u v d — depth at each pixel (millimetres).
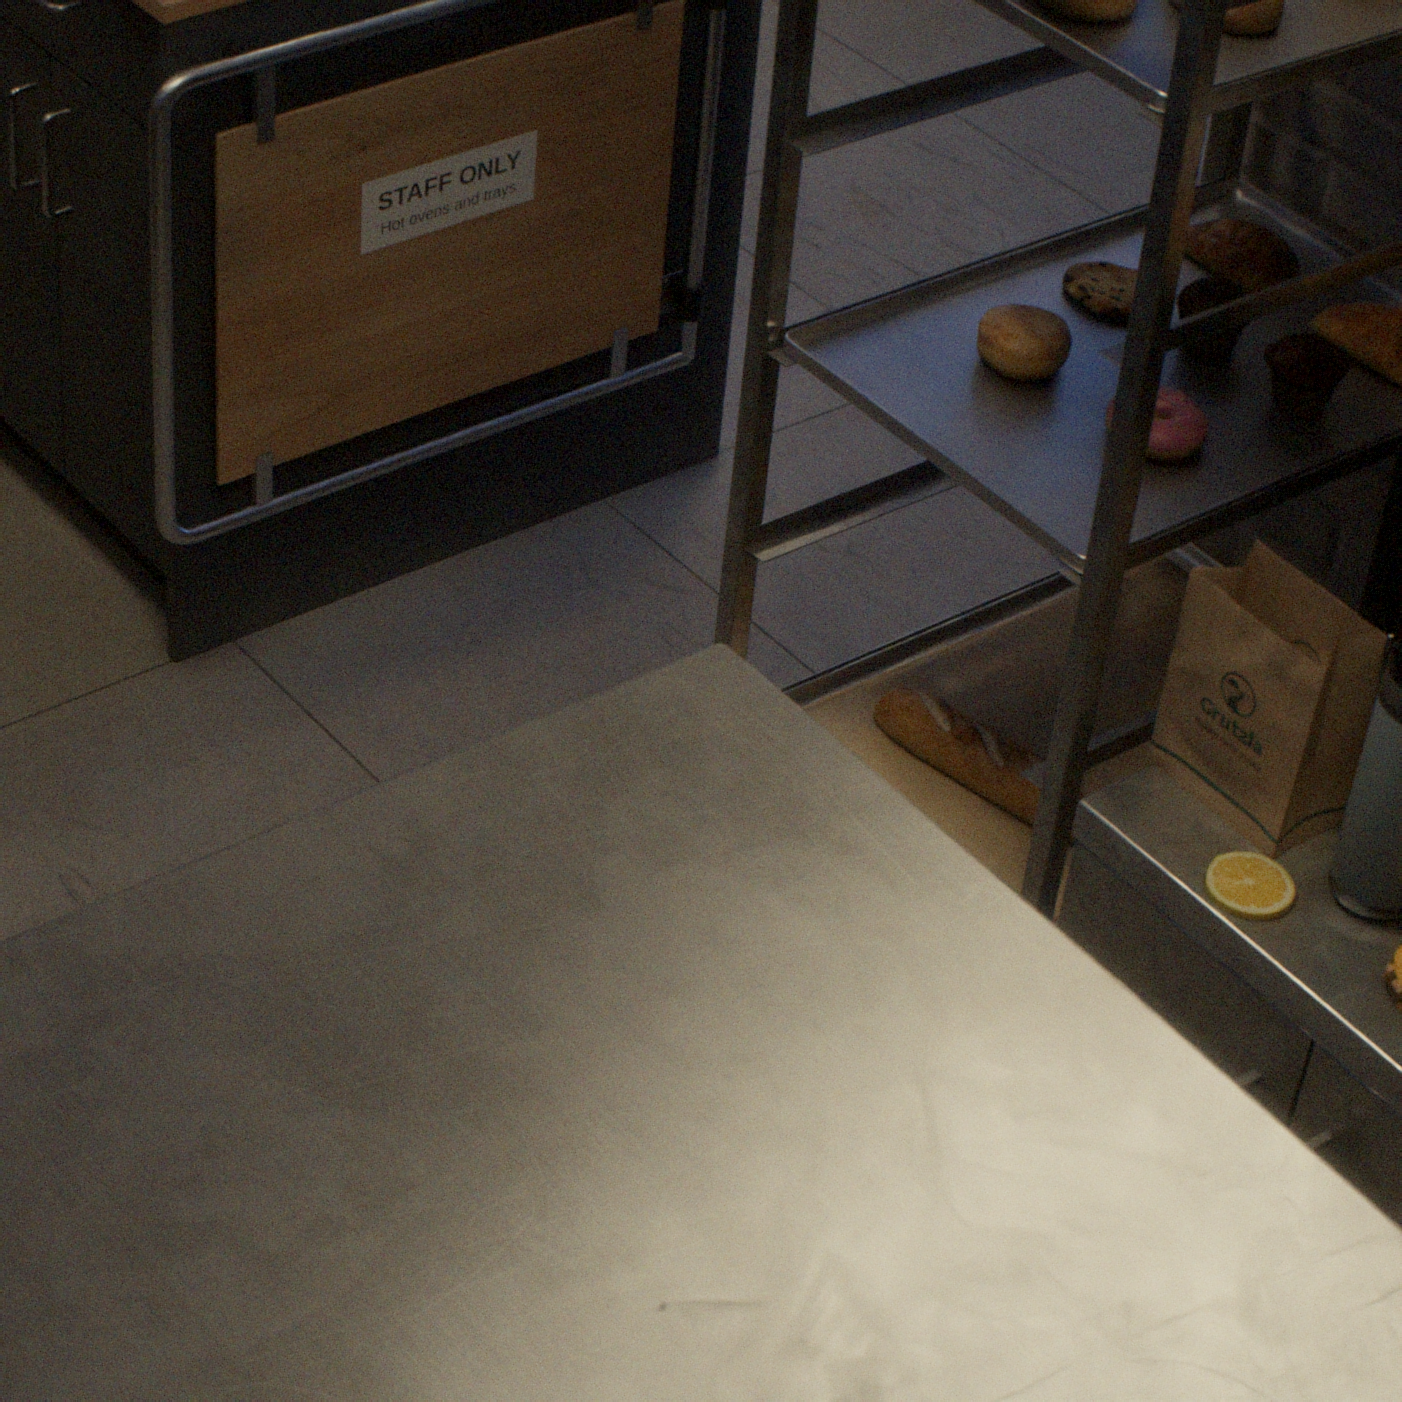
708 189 4270
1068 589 3405
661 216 4262
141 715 4227
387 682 4281
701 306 4387
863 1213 915
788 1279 897
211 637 4313
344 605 4399
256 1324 884
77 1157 928
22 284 4309
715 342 4520
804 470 4646
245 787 4126
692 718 1072
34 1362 873
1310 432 2862
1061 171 5302
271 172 3851
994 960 990
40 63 4020
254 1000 974
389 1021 968
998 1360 876
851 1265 901
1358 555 3295
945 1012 974
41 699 4248
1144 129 5422
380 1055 958
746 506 3054
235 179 3827
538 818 1035
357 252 4005
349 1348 878
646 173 4199
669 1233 909
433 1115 941
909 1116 942
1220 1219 914
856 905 1007
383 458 4245
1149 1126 940
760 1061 958
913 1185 923
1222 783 2713
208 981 980
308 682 4279
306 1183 921
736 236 4416
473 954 990
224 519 4146
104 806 4097
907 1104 946
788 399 4778
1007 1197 920
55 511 4548
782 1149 933
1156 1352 878
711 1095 948
